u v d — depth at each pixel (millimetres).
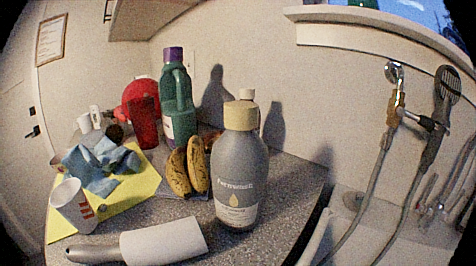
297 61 303
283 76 341
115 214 181
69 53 422
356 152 269
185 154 313
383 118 207
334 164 315
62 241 84
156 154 378
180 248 124
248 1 313
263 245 166
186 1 393
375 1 118
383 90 191
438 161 103
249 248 162
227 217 169
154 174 293
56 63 366
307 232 427
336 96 270
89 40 501
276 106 383
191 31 509
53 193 98
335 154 308
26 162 278
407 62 124
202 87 568
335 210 237
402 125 176
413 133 157
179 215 208
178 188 217
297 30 263
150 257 107
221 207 167
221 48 440
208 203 237
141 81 493
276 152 401
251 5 314
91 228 132
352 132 266
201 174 241
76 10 303
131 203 210
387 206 204
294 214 212
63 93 480
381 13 105
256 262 143
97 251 90
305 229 430
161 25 608
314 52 268
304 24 246
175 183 223
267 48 340
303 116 340
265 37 331
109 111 683
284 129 388
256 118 138
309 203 230
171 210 216
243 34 369
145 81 501
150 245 114
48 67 322
